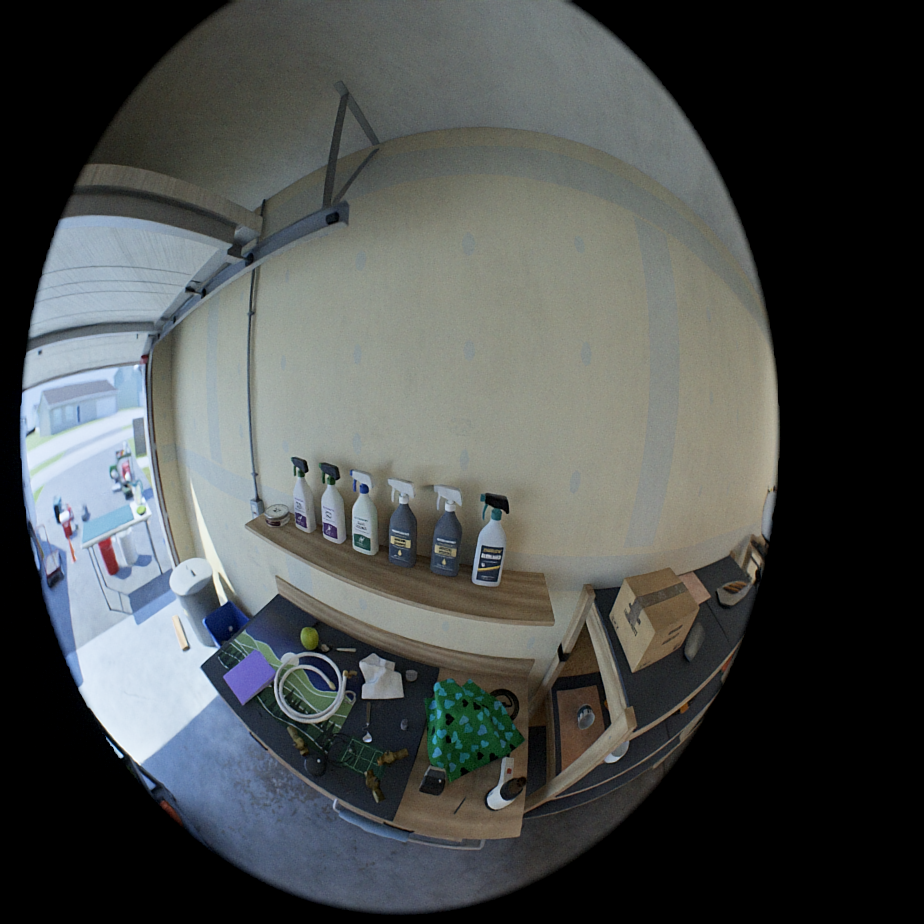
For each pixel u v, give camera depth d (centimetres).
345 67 32.2
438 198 66.6
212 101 22.6
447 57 28.5
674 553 45.7
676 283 35.6
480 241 64.8
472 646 84.5
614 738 15.4
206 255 53.2
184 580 125.1
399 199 71.1
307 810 45.4
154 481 144.3
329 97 43.3
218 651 72.0
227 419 120.7
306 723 57.5
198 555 185.5
